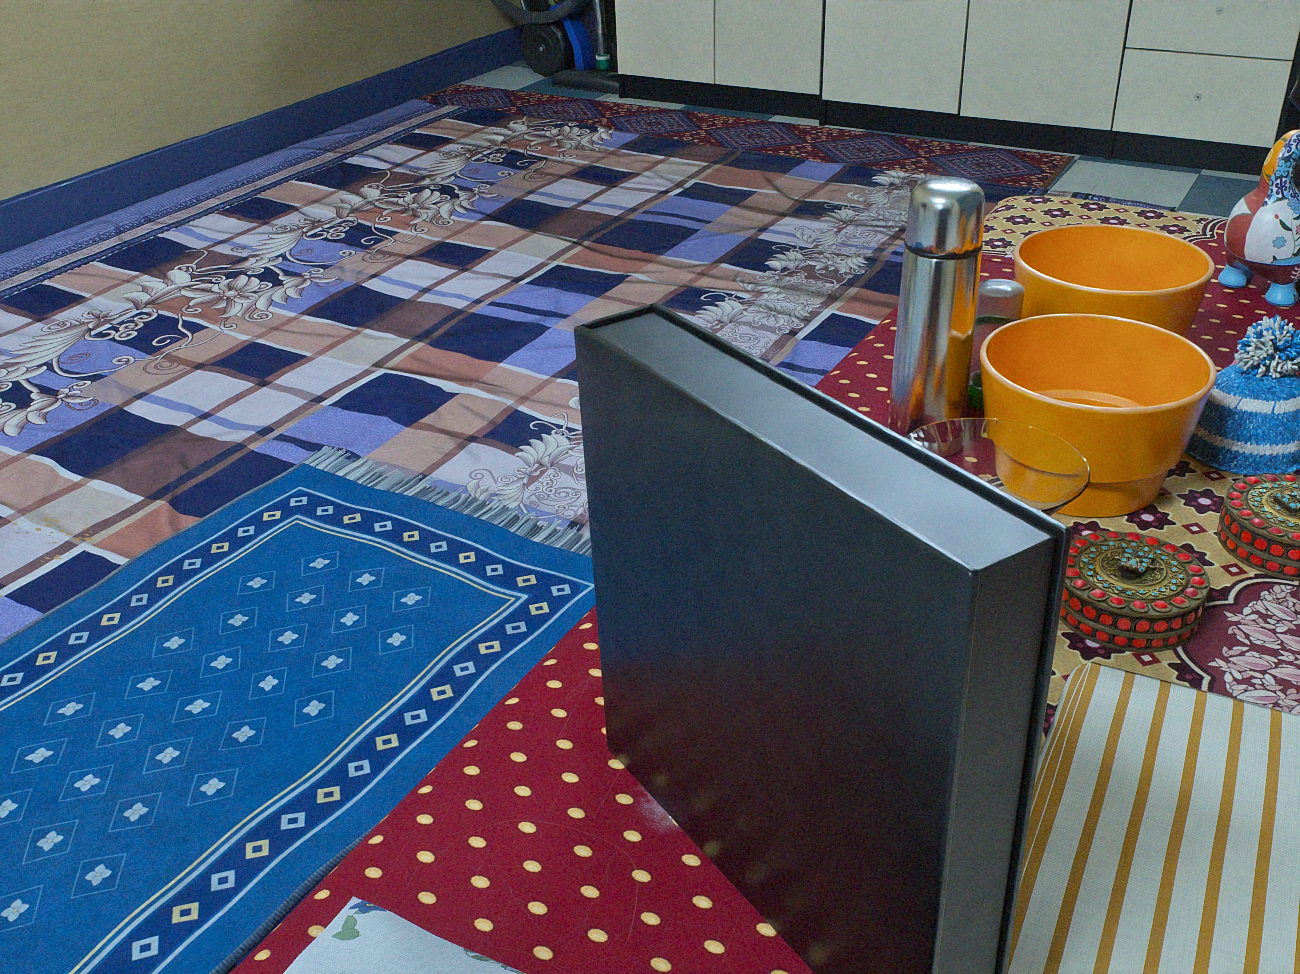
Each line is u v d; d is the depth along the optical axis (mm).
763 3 3550
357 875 755
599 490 718
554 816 789
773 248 2775
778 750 631
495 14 4281
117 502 1936
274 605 1687
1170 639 904
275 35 3474
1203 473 1117
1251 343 1105
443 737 1456
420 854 766
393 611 1668
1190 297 1191
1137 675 882
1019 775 550
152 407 2208
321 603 1688
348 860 776
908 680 516
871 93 3472
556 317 2487
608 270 2694
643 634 728
